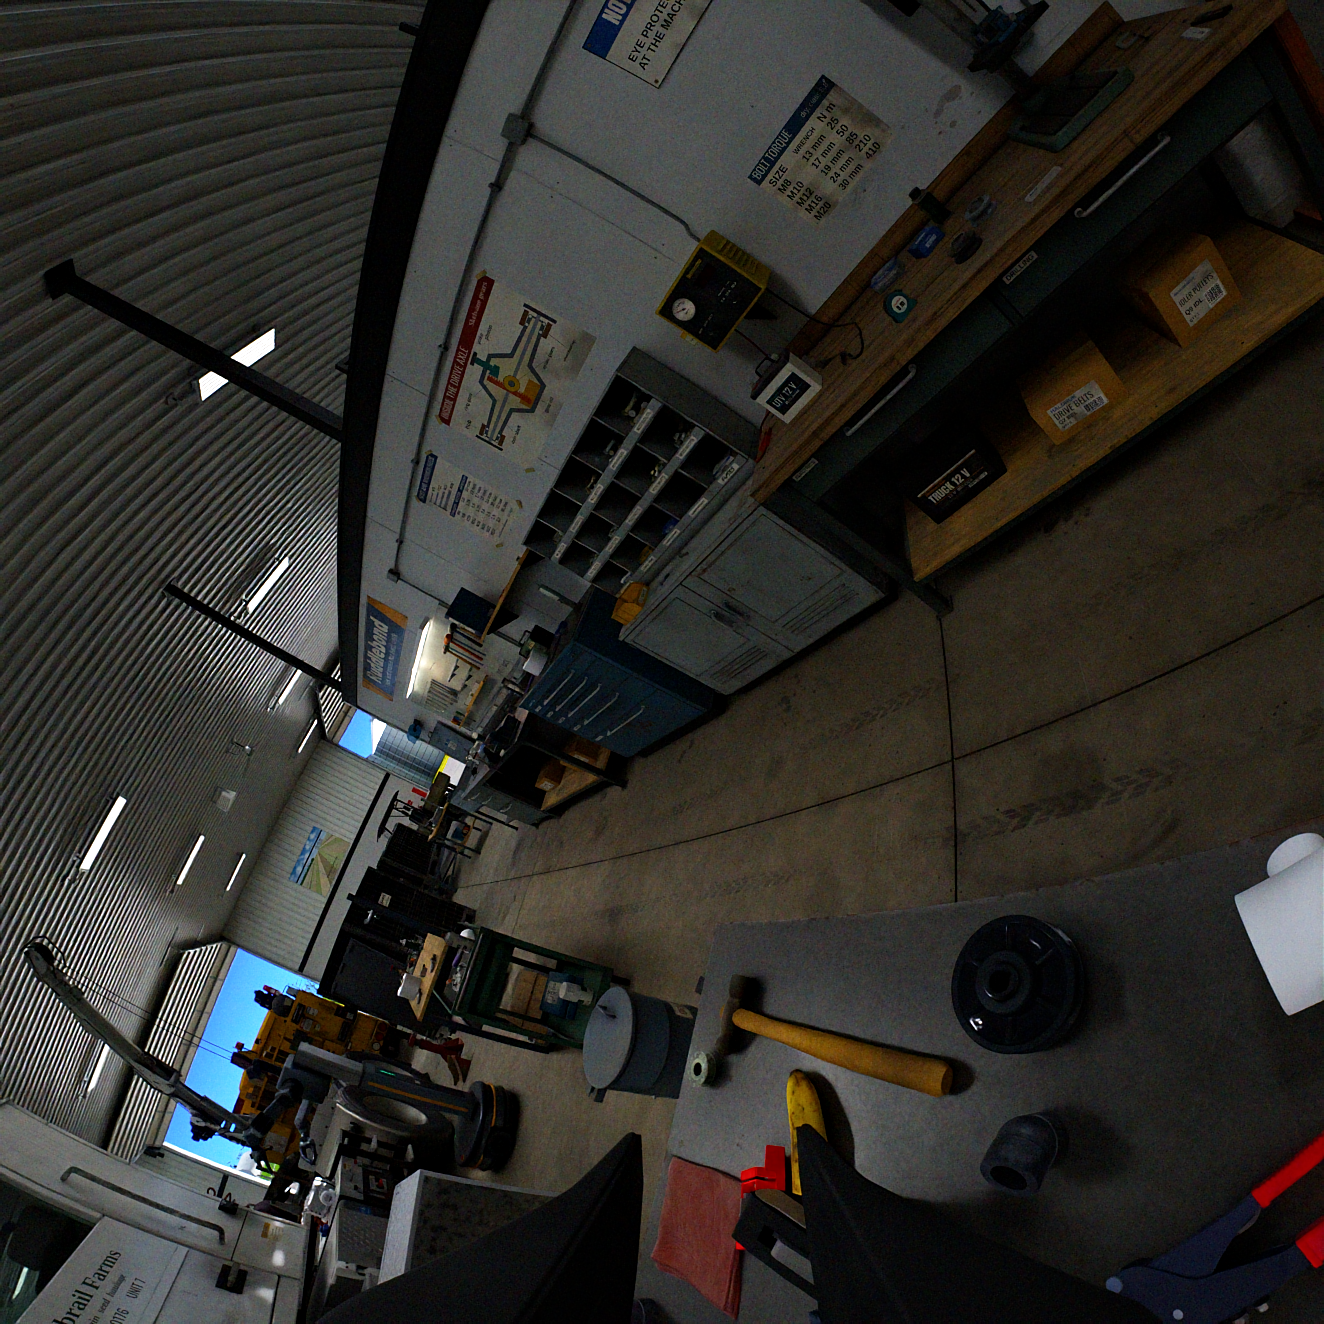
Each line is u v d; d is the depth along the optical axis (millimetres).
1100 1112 254
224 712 8515
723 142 1362
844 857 1749
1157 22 575
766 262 1665
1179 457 1172
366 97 3595
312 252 4604
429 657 4574
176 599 5560
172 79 1821
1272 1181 128
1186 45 485
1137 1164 209
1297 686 718
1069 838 1084
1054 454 1400
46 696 3617
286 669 11227
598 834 3955
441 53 1179
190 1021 10815
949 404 1904
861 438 1439
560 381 2243
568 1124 2203
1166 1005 261
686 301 1593
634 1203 69
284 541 8176
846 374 1390
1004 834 1257
